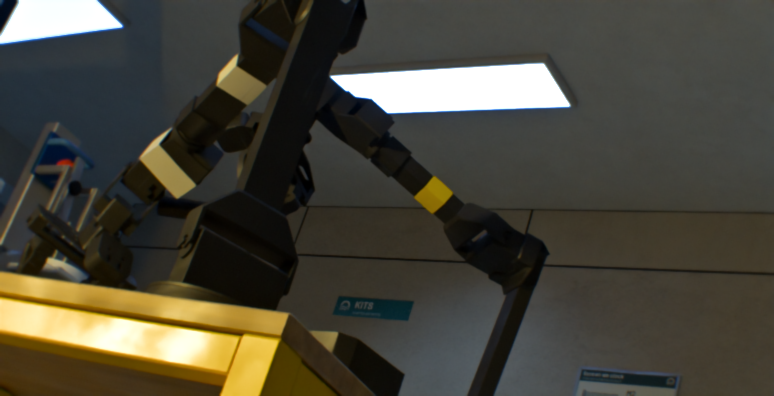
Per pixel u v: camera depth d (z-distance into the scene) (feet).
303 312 18.034
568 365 15.275
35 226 4.234
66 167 5.690
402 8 13.512
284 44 3.893
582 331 15.451
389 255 17.811
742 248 14.925
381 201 18.261
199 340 2.144
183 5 14.867
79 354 2.305
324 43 3.596
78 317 2.295
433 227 17.687
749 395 13.797
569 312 15.710
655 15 12.201
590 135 14.717
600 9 12.407
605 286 15.652
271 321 2.097
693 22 12.100
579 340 15.399
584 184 15.867
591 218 16.363
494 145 15.676
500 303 16.343
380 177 17.537
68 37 16.552
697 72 12.850
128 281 4.415
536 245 4.887
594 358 15.141
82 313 2.297
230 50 15.534
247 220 3.230
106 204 4.286
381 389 2.730
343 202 18.714
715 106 13.313
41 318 2.335
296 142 3.429
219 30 15.159
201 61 16.032
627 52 12.936
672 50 12.642
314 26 3.590
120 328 2.236
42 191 5.909
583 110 14.259
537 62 13.466
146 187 4.330
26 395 3.361
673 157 14.567
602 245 16.030
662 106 13.654
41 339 2.308
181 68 16.380
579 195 16.181
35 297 2.368
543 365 15.462
